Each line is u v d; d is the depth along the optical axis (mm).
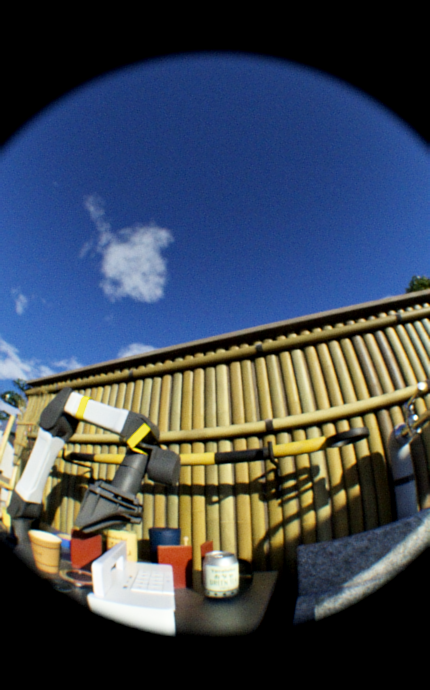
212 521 590
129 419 475
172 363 941
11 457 3930
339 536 449
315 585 311
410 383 600
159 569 294
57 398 505
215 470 685
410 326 698
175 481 427
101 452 842
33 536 253
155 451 438
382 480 491
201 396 847
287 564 451
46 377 1192
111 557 219
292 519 527
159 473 410
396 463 450
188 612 204
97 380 1036
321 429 650
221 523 580
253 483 623
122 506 339
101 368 1080
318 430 654
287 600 372
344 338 777
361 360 712
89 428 936
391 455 476
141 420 465
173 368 932
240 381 833
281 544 495
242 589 305
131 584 205
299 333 860
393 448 474
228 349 928
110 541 345
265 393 774
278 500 574
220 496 631
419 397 563
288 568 441
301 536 494
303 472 593
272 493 589
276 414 721
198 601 251
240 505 596
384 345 705
